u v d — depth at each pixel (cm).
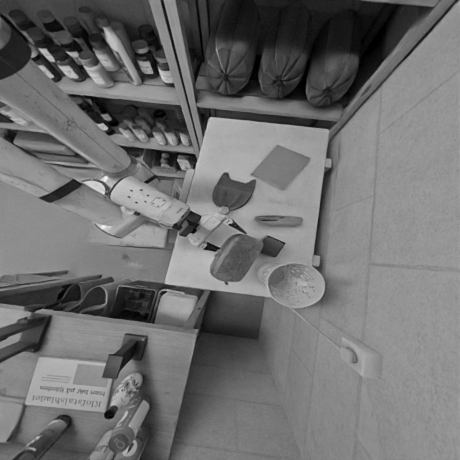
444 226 31.9
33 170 25.9
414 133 41.8
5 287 83.7
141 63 68.9
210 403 72.5
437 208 33.6
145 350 54.1
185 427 61.4
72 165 151.9
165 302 107.9
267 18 65.9
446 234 31.3
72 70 69.6
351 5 60.1
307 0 60.2
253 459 54.2
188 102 74.3
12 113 97.2
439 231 32.5
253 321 137.5
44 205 154.6
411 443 29.9
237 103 72.5
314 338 63.6
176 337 54.8
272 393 82.1
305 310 74.1
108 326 55.4
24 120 102.6
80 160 144.4
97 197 34.0
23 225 151.4
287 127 71.6
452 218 31.0
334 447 45.1
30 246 148.1
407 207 39.5
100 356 53.9
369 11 60.9
